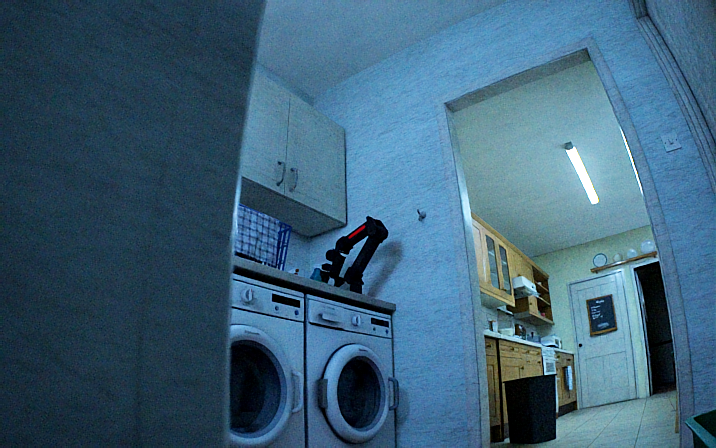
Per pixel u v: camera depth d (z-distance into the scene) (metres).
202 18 0.247
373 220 2.165
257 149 2.182
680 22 1.118
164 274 0.191
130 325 0.171
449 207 2.209
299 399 1.514
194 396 0.186
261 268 1.619
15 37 0.143
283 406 1.501
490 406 3.085
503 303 4.787
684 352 1.288
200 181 0.221
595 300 5.994
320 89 3.157
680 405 1.243
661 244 1.469
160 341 0.180
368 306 2.144
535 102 3.251
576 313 6.156
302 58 2.835
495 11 2.344
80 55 0.173
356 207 2.645
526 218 5.435
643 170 1.582
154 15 0.216
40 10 0.154
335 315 1.888
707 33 0.905
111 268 0.171
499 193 4.781
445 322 2.064
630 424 2.555
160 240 0.194
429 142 2.420
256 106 2.250
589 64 2.755
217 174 0.231
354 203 2.664
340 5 2.398
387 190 2.524
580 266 6.307
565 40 1.987
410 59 2.698
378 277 2.398
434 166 2.354
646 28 1.580
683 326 1.319
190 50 0.234
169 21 0.224
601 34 1.846
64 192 0.159
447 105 2.426
